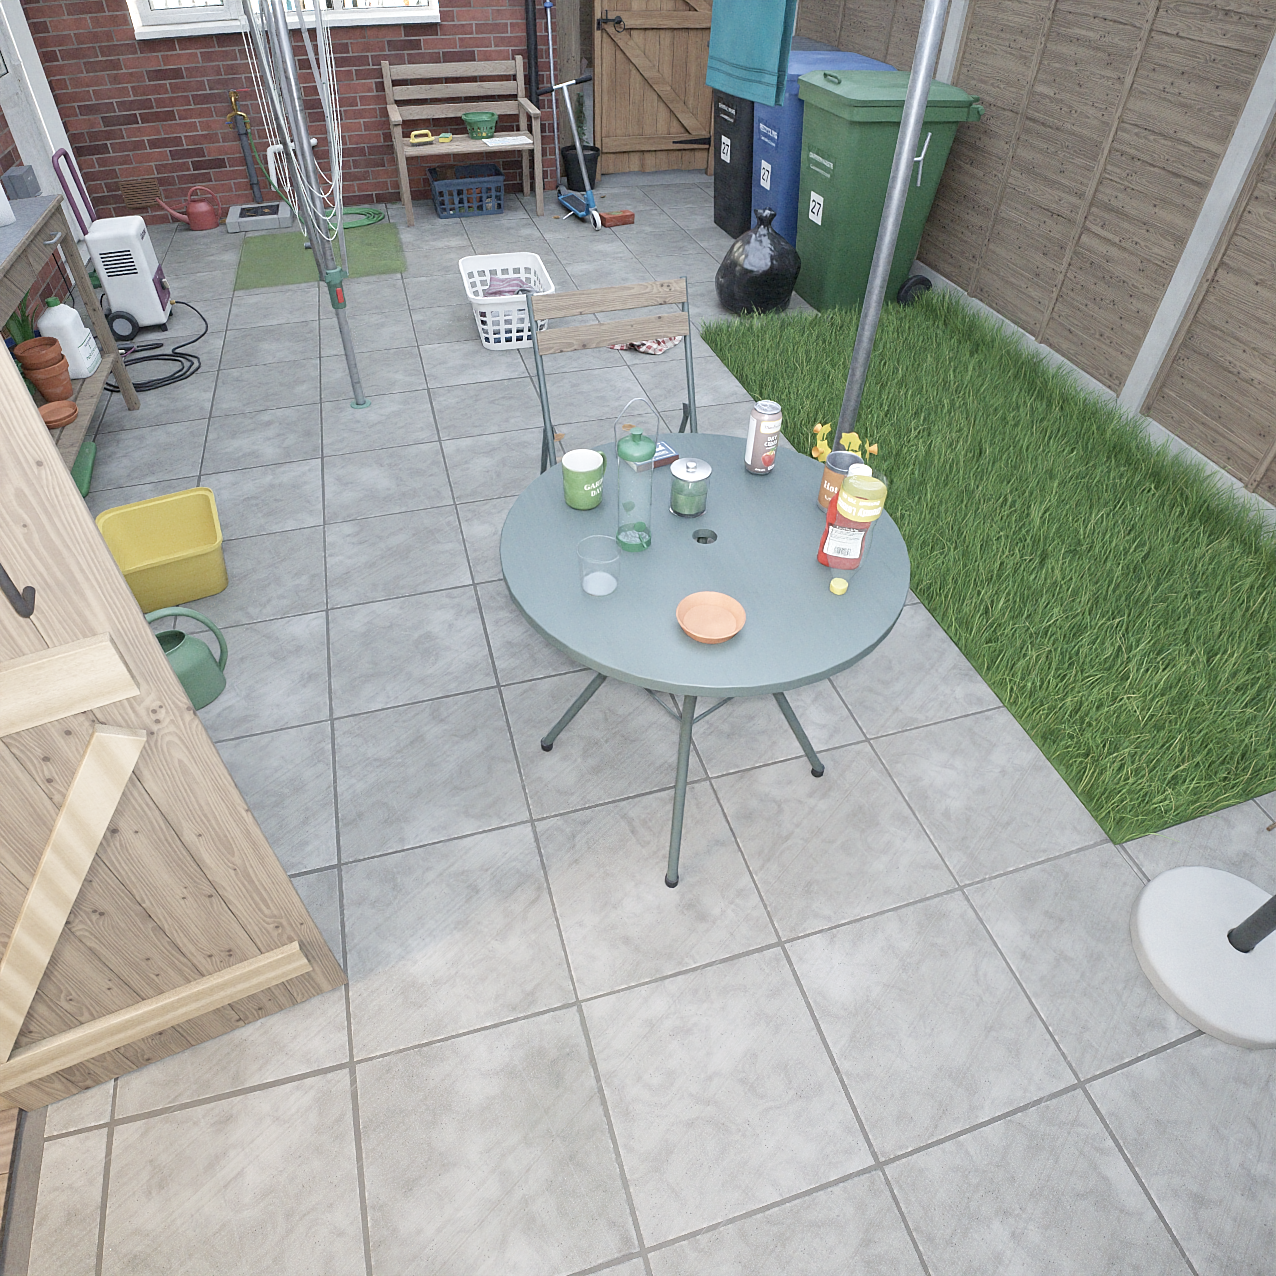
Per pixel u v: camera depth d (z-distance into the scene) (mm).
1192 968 1636
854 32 4489
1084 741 2041
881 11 4220
